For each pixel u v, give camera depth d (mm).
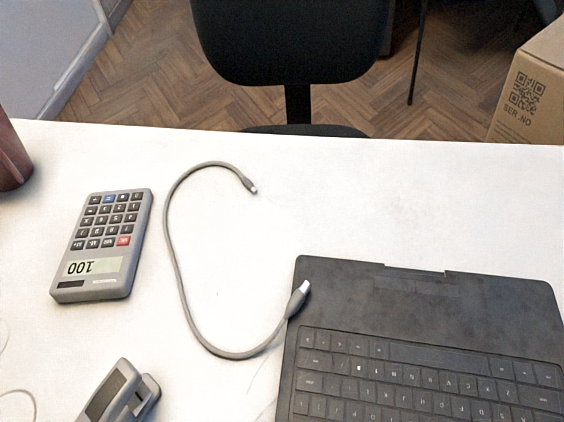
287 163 588
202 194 569
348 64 881
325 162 582
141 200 555
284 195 554
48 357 454
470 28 2042
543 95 1026
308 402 388
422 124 1691
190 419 402
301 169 579
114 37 2323
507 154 557
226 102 1902
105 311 479
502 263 466
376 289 448
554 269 456
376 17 801
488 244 481
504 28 2011
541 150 555
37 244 546
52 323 477
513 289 434
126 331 462
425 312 428
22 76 1745
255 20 843
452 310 427
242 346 438
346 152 589
